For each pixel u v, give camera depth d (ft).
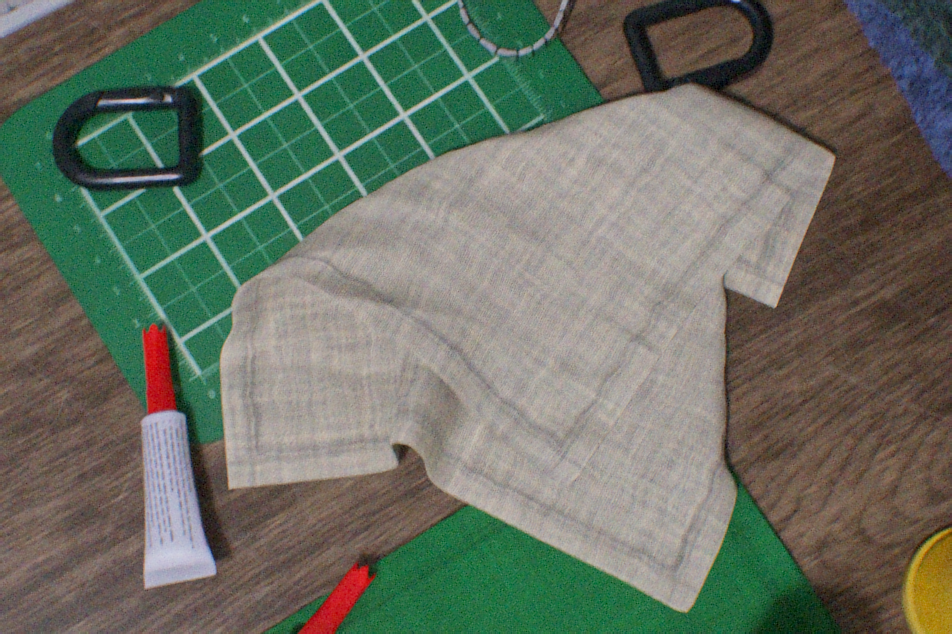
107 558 1.708
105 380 1.755
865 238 1.784
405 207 1.715
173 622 1.690
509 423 1.717
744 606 1.677
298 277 1.649
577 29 1.849
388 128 1.813
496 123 1.813
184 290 1.770
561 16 1.810
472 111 1.817
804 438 1.730
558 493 1.703
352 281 1.663
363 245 1.687
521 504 1.699
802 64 1.835
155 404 1.703
